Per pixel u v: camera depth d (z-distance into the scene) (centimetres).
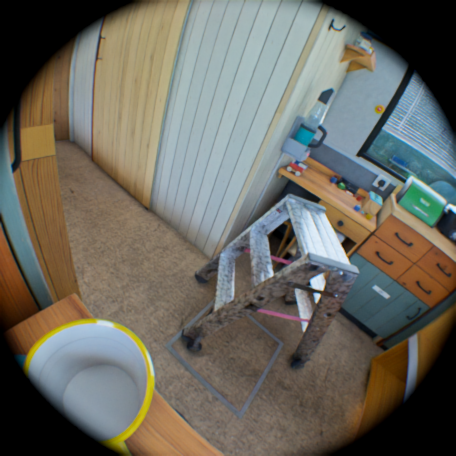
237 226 144.5
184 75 113.5
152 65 119.5
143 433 16.3
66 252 68.8
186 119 124.2
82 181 175.3
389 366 121.8
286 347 125.2
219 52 97.6
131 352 15.3
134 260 135.9
